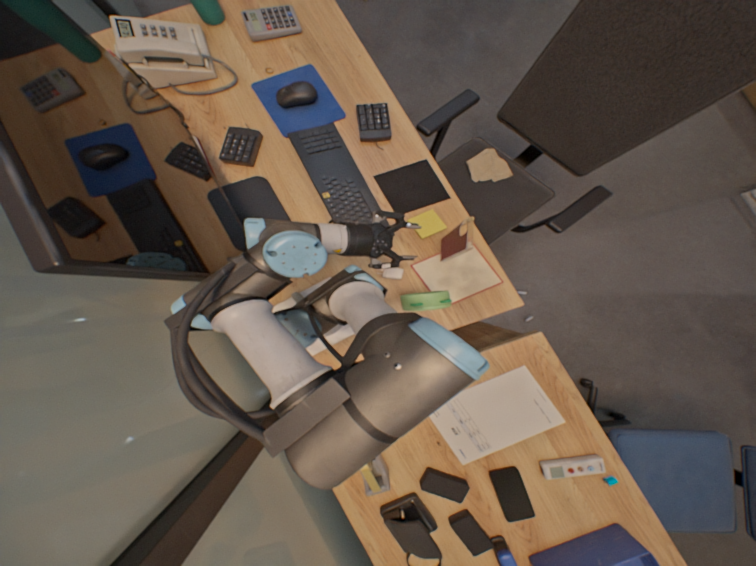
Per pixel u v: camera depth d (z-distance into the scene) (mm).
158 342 398
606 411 1259
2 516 194
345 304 302
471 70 1379
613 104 568
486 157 836
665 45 455
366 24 1397
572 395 554
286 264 220
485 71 1378
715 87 457
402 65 1381
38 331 272
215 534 324
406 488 542
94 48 319
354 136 594
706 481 793
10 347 246
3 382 230
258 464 450
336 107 594
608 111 584
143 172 272
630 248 1313
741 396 1263
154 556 231
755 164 1343
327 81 603
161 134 363
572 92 599
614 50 502
